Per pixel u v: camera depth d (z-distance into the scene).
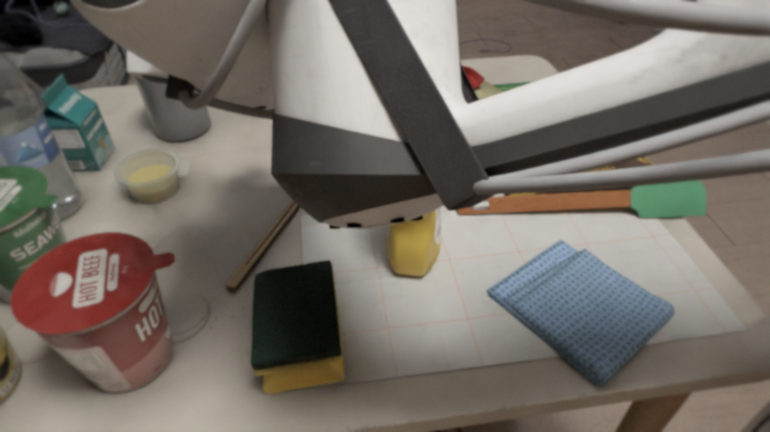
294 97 0.235
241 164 0.671
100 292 0.377
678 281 0.516
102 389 0.429
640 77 0.188
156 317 0.411
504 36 2.698
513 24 2.813
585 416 1.166
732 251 1.539
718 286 0.511
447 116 0.210
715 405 1.182
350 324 0.481
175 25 0.220
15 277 0.471
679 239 0.561
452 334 0.471
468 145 0.209
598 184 0.169
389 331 0.474
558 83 0.203
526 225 0.578
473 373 0.443
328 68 0.225
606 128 0.195
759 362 0.448
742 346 0.460
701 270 0.527
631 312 0.473
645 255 0.542
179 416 0.417
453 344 0.463
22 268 0.469
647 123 0.190
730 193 1.738
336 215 0.243
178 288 0.517
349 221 0.249
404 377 0.441
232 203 0.613
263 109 0.336
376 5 0.214
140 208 0.608
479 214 0.592
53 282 0.385
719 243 1.564
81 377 0.444
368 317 0.487
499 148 0.212
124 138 0.719
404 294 0.506
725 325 0.476
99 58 2.092
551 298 0.488
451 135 0.211
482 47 2.602
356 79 0.223
